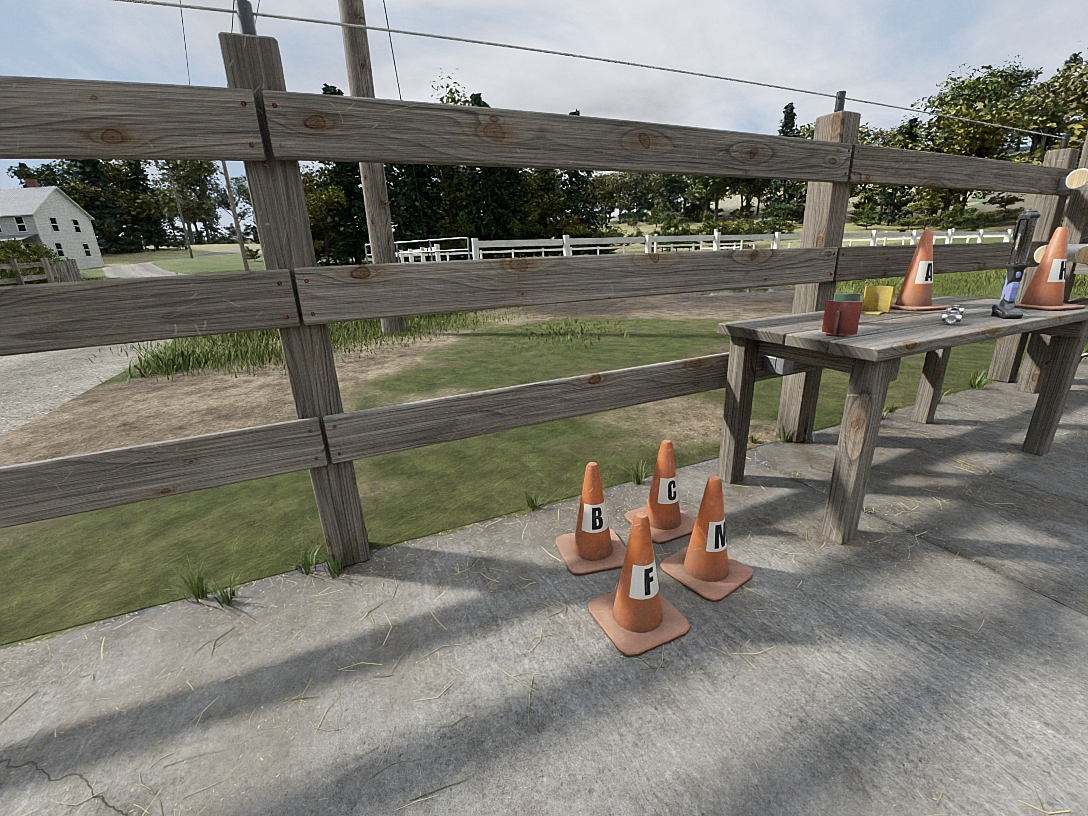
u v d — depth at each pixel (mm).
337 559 1378
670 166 1437
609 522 1575
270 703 964
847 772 790
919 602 1161
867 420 1269
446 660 1057
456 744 870
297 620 1192
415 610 1213
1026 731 835
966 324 1458
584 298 1443
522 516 1633
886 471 1837
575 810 757
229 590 1310
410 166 37241
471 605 1224
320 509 1316
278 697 977
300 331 1167
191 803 780
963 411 2440
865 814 728
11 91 825
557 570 1347
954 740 830
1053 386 1833
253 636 1143
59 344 958
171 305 1021
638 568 1069
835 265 1889
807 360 1479
